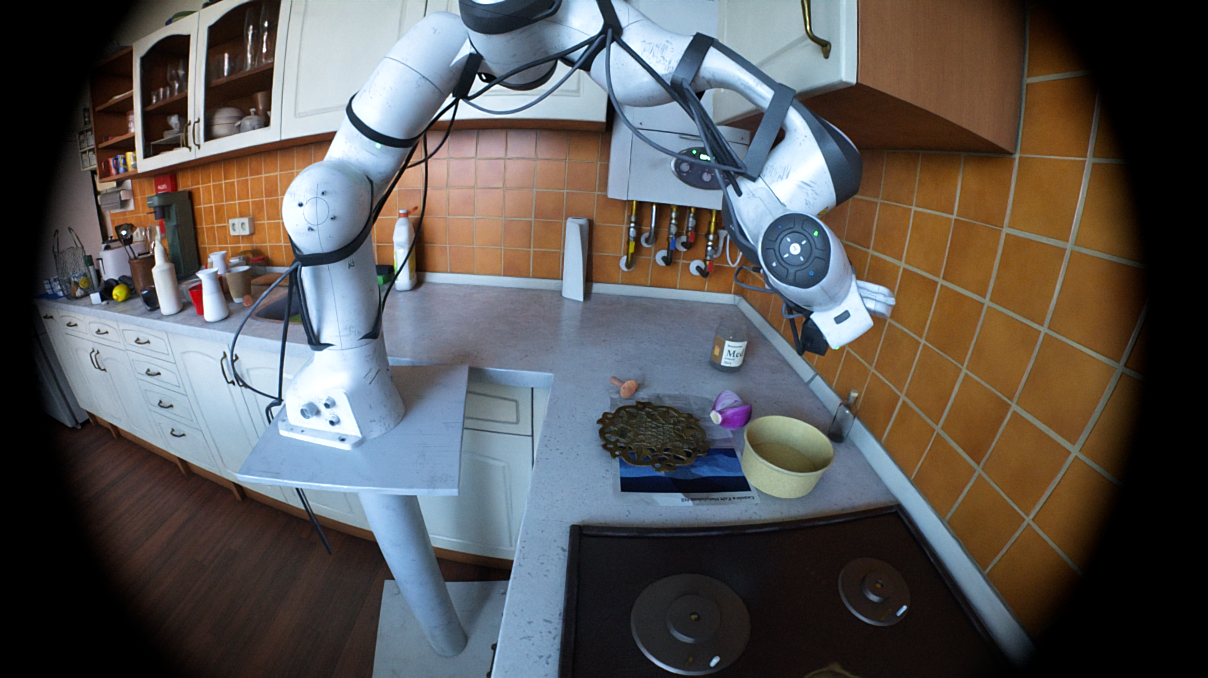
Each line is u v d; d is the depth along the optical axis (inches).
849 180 13.42
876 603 11.65
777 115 13.92
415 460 19.12
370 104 15.08
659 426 25.92
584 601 13.36
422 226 50.82
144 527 32.29
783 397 30.02
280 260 52.59
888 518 16.55
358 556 43.27
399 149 17.52
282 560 38.29
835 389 28.60
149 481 40.08
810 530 16.65
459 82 17.60
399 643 32.45
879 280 23.72
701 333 42.07
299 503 41.81
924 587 11.82
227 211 49.31
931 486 16.08
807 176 13.95
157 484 40.36
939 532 14.14
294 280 14.91
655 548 16.20
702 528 17.08
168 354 34.47
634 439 23.60
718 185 38.66
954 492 14.20
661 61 14.57
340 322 17.88
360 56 32.06
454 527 40.53
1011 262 12.11
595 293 52.62
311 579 37.28
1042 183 9.84
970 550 11.92
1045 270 10.10
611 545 16.32
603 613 12.84
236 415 36.85
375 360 20.09
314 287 16.69
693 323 44.76
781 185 14.59
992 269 13.39
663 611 12.82
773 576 14.24
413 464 18.80
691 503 19.25
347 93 33.54
